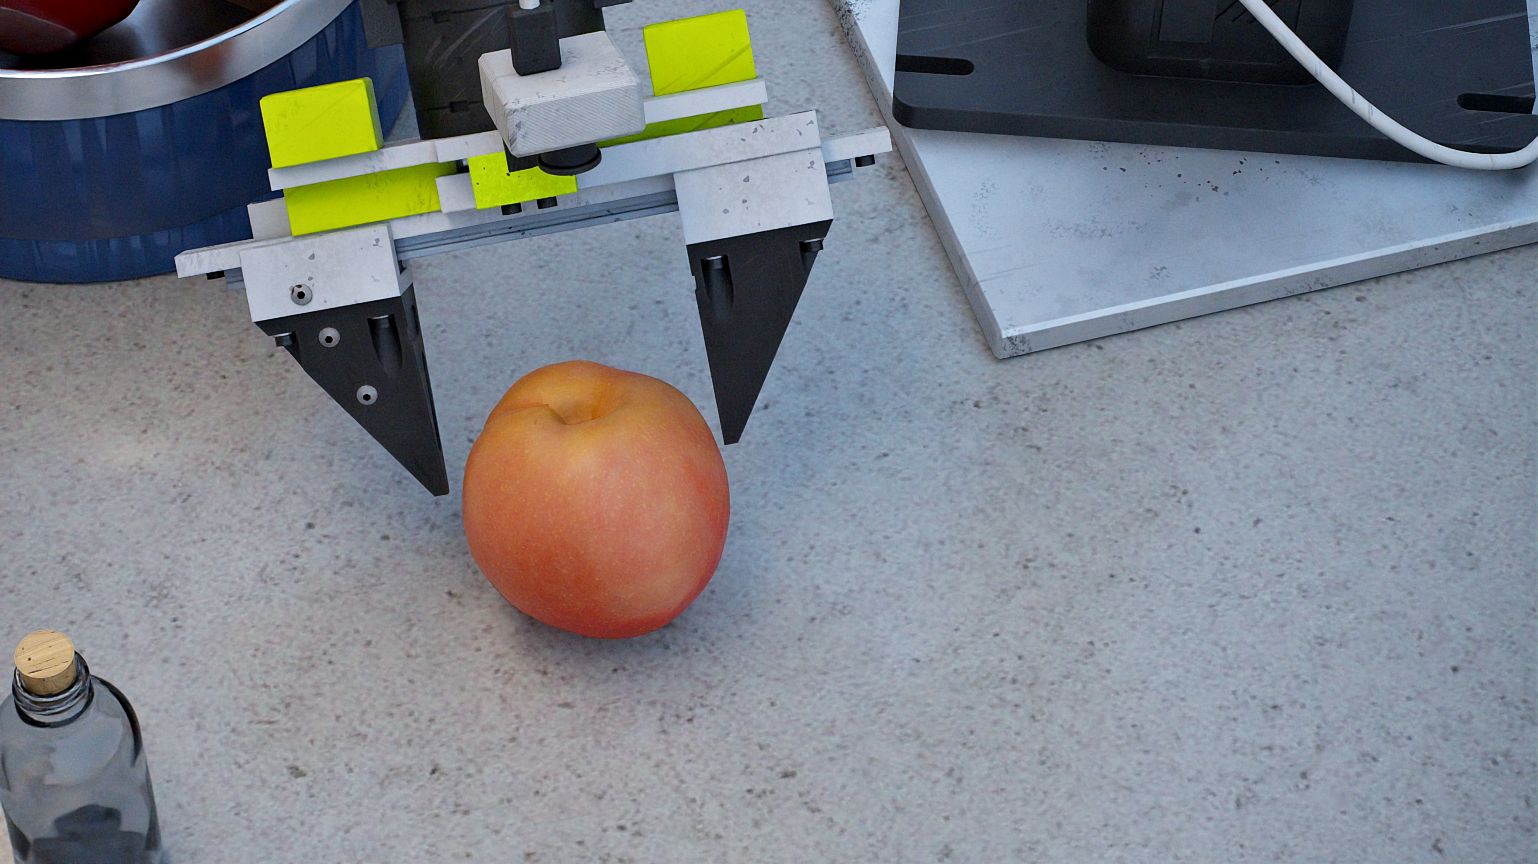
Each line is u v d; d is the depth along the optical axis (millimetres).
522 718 1002
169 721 999
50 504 1049
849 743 999
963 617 1030
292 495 1054
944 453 1071
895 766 995
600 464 964
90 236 1090
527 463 969
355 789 985
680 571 980
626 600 978
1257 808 988
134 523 1045
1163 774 995
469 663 1015
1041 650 1022
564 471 964
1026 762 996
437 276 1114
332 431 1071
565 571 971
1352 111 1139
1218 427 1080
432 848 973
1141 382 1091
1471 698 1015
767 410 1080
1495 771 998
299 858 970
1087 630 1028
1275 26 1085
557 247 1123
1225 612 1033
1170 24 1127
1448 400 1089
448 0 958
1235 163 1136
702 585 997
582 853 973
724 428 1004
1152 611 1033
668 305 1108
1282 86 1146
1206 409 1085
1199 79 1147
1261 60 1139
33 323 1097
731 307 986
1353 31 1164
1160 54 1140
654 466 969
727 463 1066
